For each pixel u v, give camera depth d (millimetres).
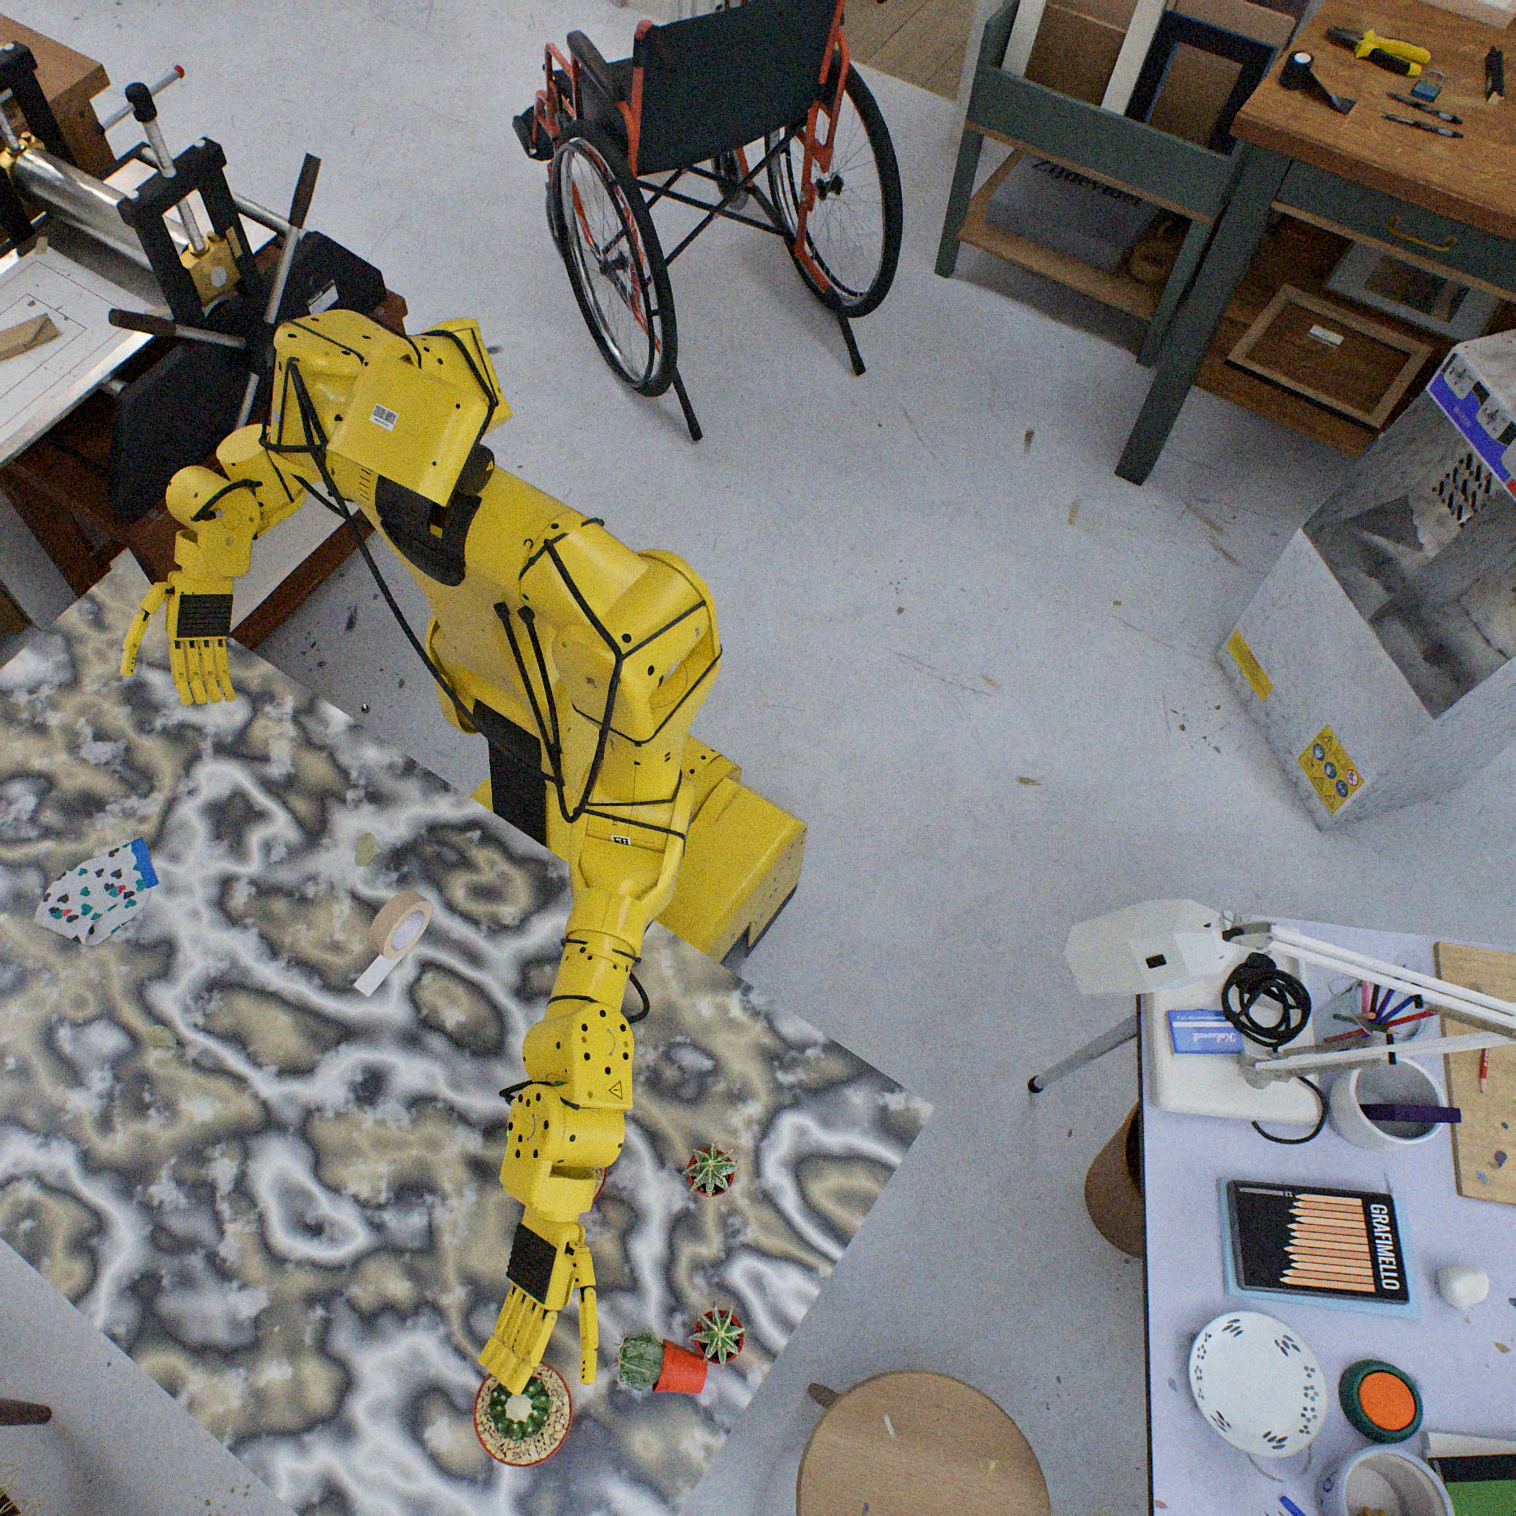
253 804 1712
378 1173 1484
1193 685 2701
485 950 1606
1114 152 2760
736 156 3259
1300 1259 1447
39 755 1759
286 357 1255
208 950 1618
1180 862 2517
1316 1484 1368
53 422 1987
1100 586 2826
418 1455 1348
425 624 2840
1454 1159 1520
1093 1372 2105
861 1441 1648
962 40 3730
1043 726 2668
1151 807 2574
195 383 2113
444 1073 1535
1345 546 2343
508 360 3202
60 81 2306
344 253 2240
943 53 3705
